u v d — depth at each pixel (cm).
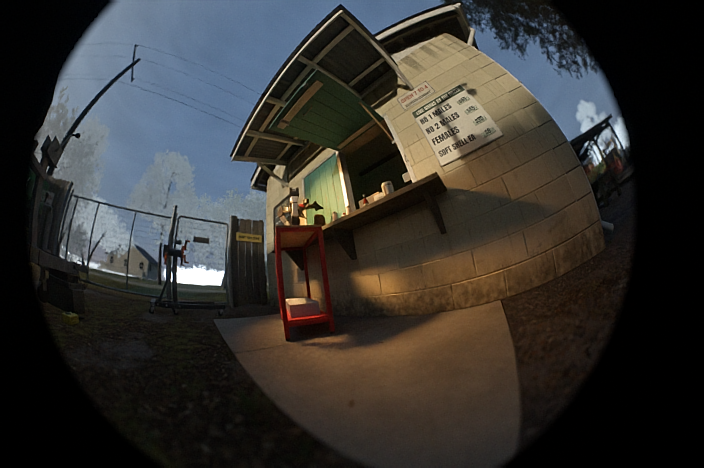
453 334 58.3
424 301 110.6
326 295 117.8
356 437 16.0
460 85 101.2
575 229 31.3
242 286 275.8
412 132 140.6
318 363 61.9
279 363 61.6
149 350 36.3
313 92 115.7
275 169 366.0
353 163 333.9
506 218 76.8
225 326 122.7
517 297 56.5
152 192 890.2
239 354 67.1
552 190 48.8
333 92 121.9
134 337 39.3
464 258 96.0
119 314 57.0
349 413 25.9
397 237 139.5
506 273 70.4
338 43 119.8
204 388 28.8
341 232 164.4
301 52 113.1
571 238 33.7
